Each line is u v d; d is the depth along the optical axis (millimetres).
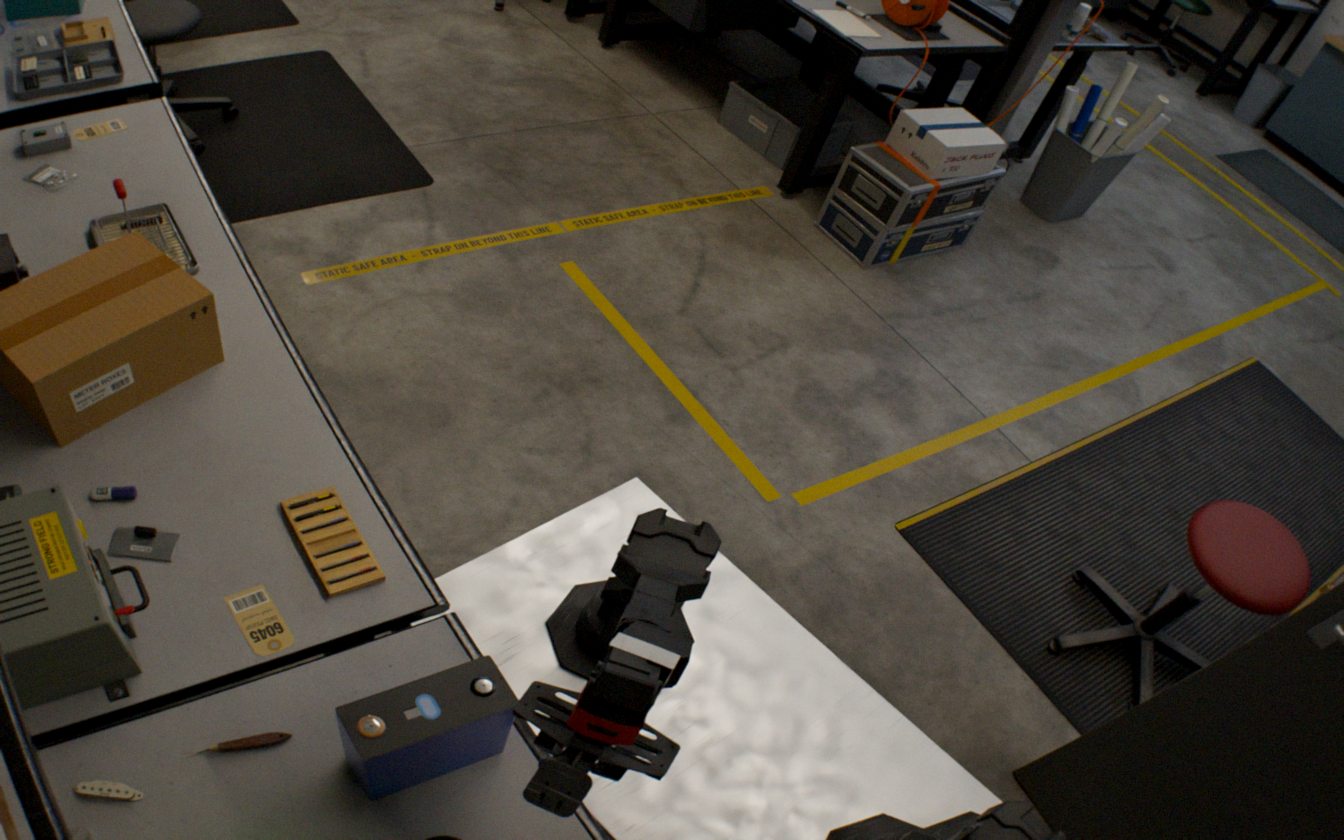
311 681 1158
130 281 1336
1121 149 3478
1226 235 4128
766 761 1367
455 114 3459
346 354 2549
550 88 3717
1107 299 3486
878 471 2638
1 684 568
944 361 3020
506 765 1137
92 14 2177
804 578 2346
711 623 1515
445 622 1257
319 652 1211
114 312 1290
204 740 1071
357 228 2910
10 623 942
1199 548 1970
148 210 1675
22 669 957
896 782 1378
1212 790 1559
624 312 2876
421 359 2590
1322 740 1338
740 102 3619
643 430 2573
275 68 3480
